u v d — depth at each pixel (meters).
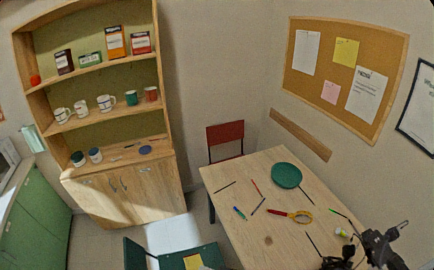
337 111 0.792
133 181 1.034
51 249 0.722
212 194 0.917
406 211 0.393
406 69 0.348
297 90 1.066
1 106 0.532
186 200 1.698
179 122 1.307
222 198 0.893
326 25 0.672
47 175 1.015
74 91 0.822
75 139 0.985
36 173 0.870
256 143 1.791
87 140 1.036
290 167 1.042
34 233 0.612
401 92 0.405
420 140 0.339
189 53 1.039
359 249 0.521
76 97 0.848
